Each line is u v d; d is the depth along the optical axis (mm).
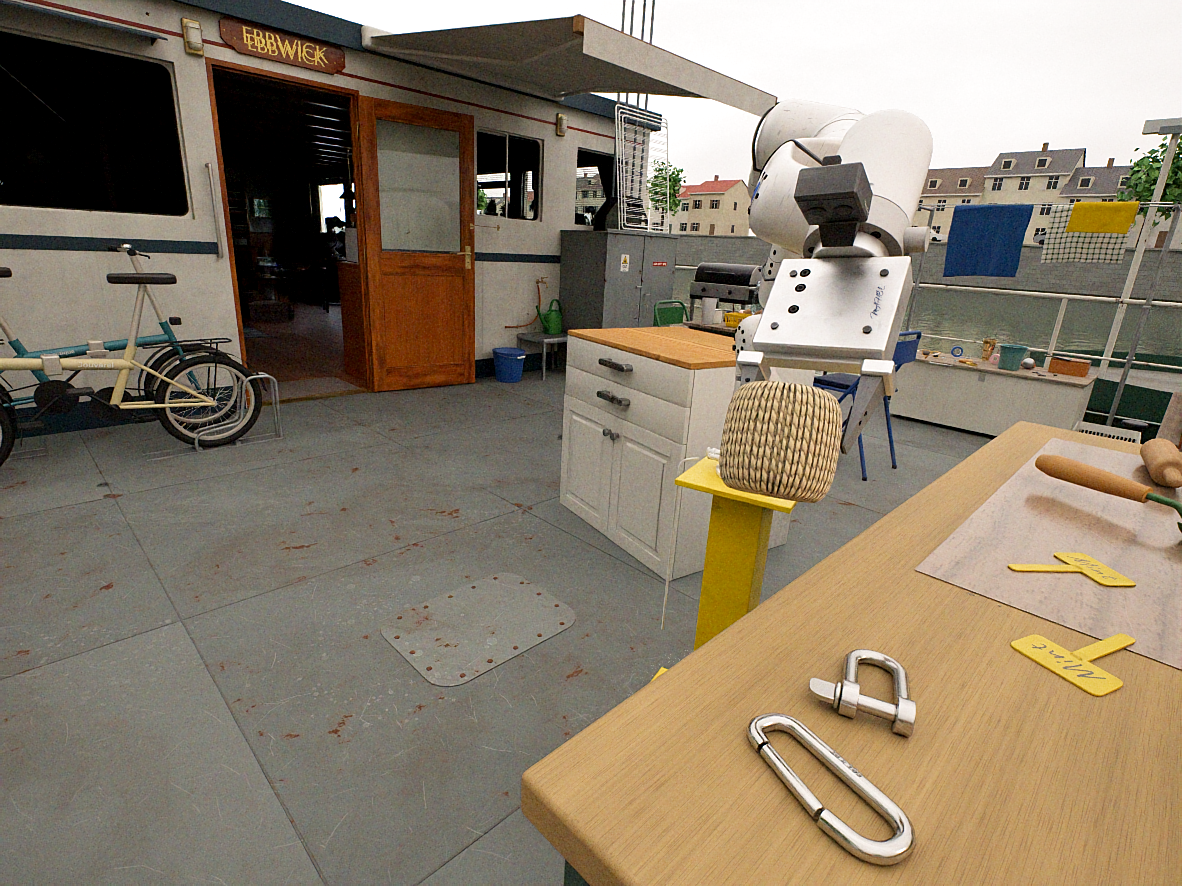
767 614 492
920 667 438
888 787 336
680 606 1990
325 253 10882
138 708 1452
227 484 2742
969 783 341
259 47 3465
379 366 4426
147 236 3336
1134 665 453
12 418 2873
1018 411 3992
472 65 4241
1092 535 671
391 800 1251
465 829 1198
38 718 1407
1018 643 468
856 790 327
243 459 3048
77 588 1910
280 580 2014
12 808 1190
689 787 329
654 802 319
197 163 3412
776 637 463
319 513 2508
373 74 3950
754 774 340
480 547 2302
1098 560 613
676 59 2977
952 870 292
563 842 312
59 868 1085
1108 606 529
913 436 4103
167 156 10412
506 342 5258
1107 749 371
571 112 5136
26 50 4349
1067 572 585
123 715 1429
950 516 705
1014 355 4018
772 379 1082
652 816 311
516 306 5237
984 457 931
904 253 493
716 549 1205
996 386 4055
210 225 3528
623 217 5487
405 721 1457
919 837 308
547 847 1171
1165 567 606
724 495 1104
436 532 2401
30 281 3052
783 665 432
